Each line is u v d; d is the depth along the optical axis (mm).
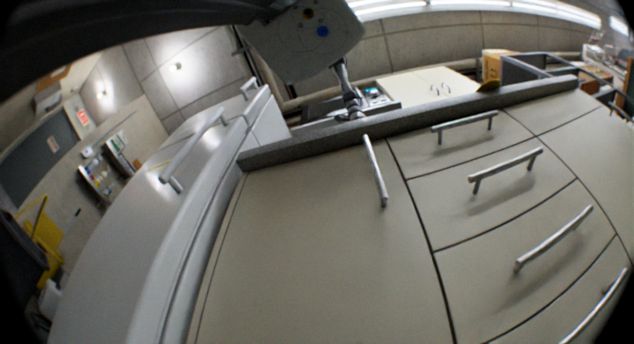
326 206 345
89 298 152
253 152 505
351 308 194
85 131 1940
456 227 227
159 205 354
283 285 244
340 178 391
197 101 2057
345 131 447
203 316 215
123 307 148
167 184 424
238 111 702
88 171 1011
